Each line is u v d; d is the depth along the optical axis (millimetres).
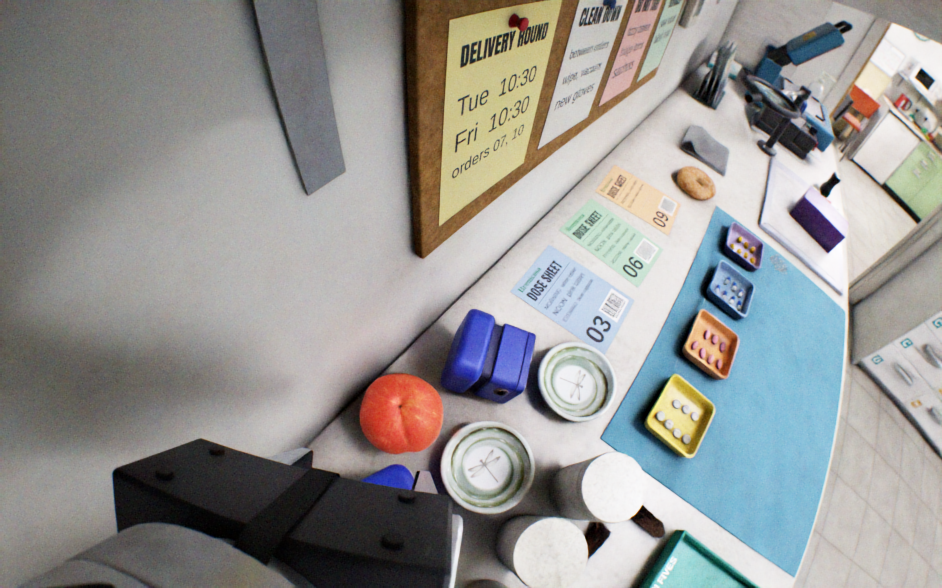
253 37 104
